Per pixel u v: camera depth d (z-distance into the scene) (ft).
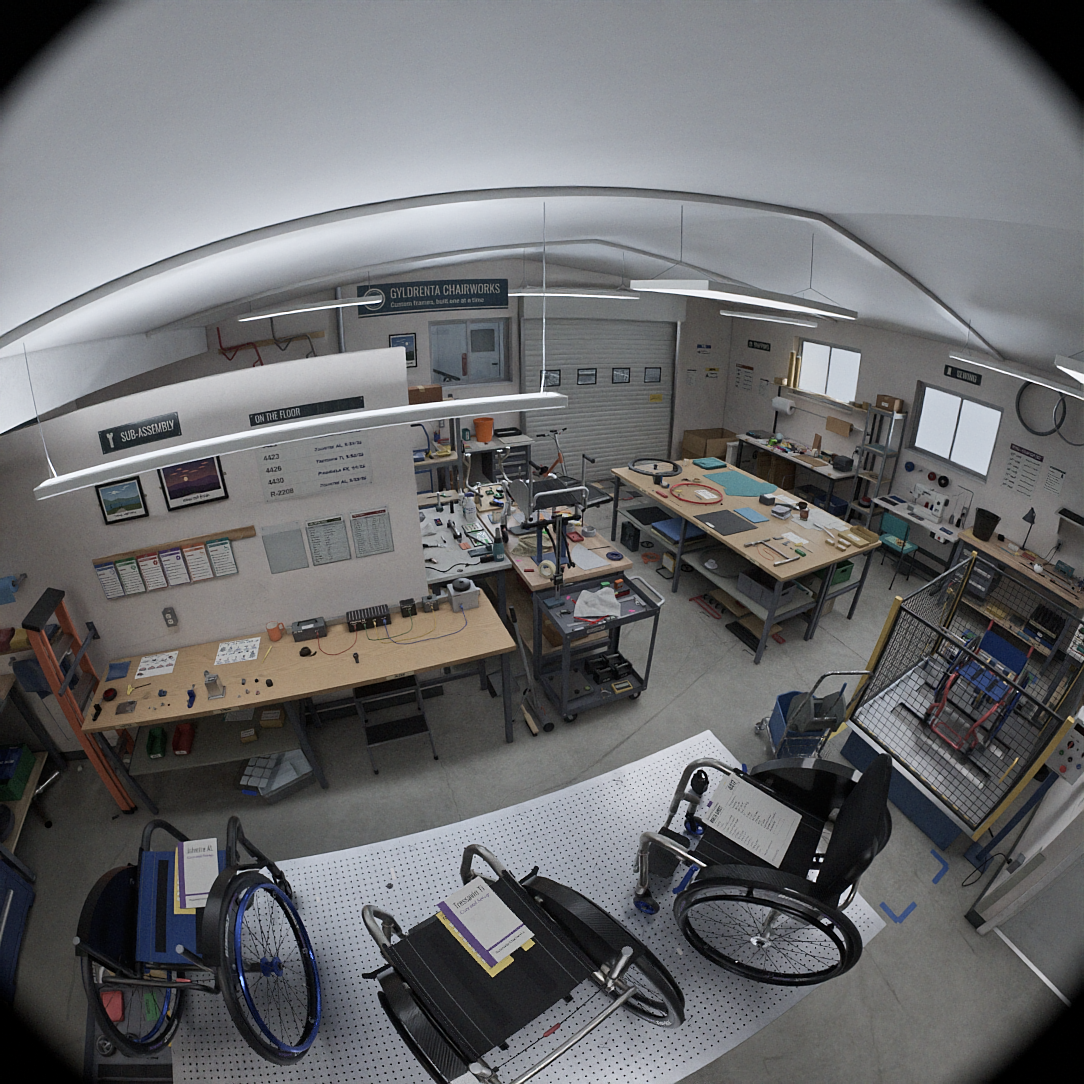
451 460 13.929
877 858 6.787
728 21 1.146
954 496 14.478
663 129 2.745
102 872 5.833
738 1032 3.058
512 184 4.491
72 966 3.960
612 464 24.505
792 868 3.598
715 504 14.743
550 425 22.350
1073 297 4.274
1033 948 3.941
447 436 20.865
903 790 7.582
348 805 8.516
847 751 9.080
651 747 10.019
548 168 3.909
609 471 24.621
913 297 9.312
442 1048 1.999
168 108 1.122
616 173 4.282
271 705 9.041
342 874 4.823
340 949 3.943
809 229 7.287
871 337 16.406
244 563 8.282
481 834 5.512
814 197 4.930
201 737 8.004
